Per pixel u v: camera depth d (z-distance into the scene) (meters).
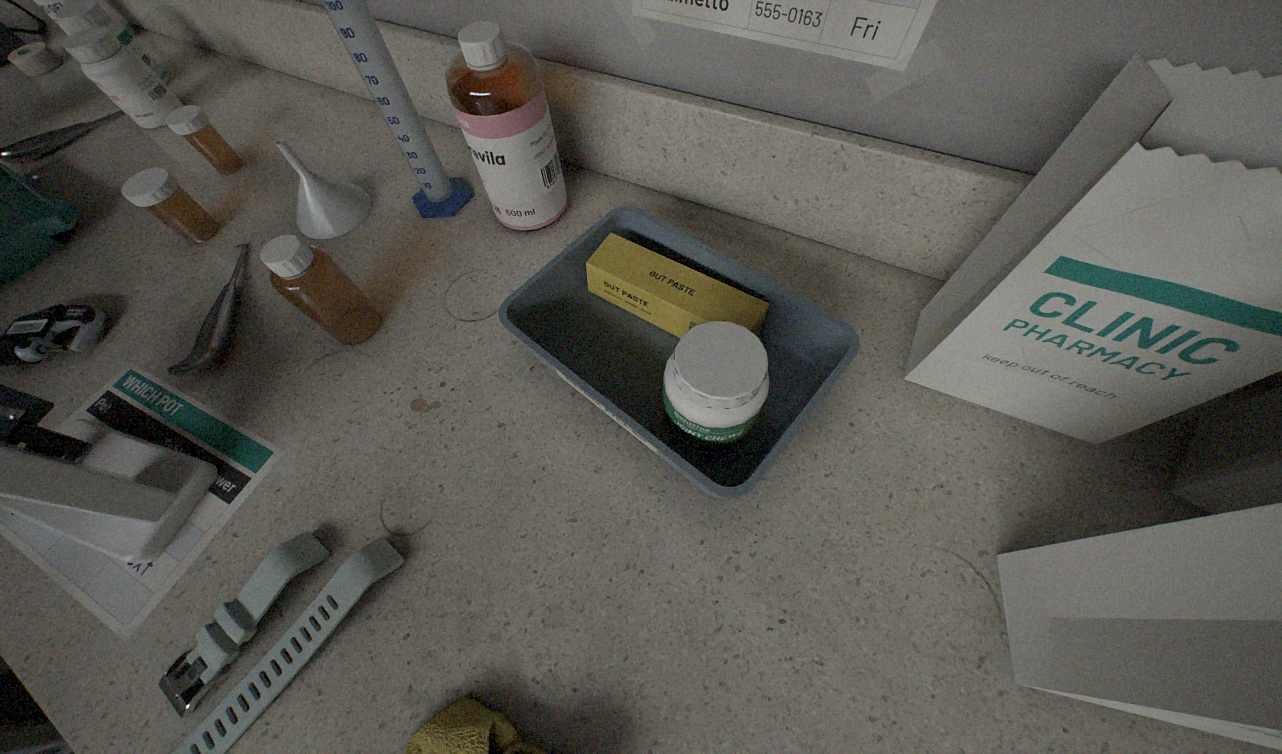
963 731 0.250
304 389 0.395
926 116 0.323
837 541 0.301
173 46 0.741
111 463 0.358
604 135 0.454
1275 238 0.184
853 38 0.308
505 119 0.359
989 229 0.339
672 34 0.367
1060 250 0.227
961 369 0.319
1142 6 0.236
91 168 0.589
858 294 0.395
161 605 0.318
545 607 0.297
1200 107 0.211
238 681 0.291
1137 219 0.201
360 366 0.402
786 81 0.352
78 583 0.329
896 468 0.321
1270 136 0.208
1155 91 0.197
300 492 0.350
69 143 0.623
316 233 0.482
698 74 0.382
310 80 0.644
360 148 0.561
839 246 0.417
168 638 0.307
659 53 0.385
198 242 0.498
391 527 0.331
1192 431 0.316
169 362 0.422
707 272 0.383
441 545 0.322
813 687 0.265
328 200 0.473
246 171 0.557
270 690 0.282
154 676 0.297
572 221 0.468
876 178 0.351
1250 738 0.217
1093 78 0.266
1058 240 0.223
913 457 0.324
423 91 0.540
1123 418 0.290
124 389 0.411
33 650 0.310
